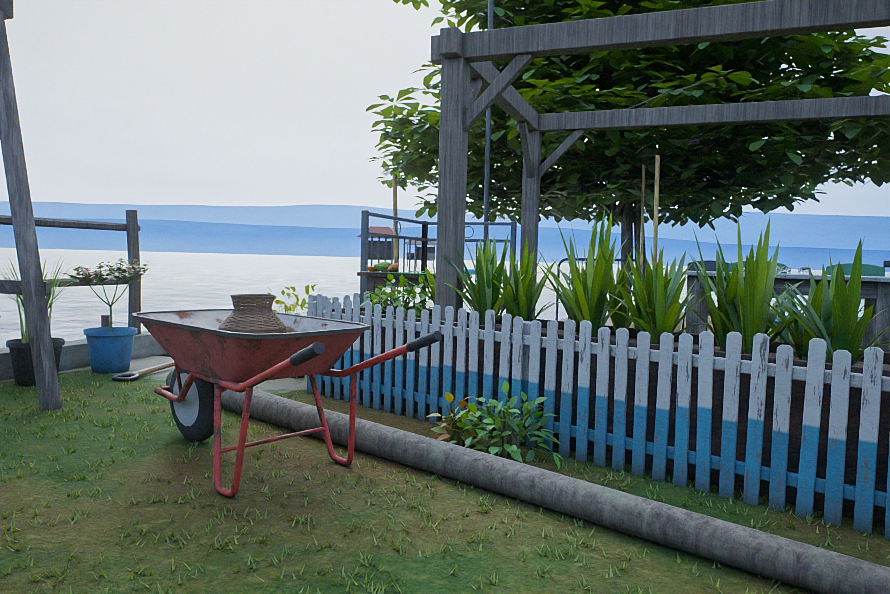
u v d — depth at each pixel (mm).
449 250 3318
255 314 2232
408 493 2099
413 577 1547
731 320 2431
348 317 3369
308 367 2193
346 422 2586
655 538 1748
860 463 1886
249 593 1453
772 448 2041
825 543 1792
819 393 1951
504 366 2718
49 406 3052
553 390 2564
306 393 3577
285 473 2259
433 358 2983
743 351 2385
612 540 1784
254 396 3000
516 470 2061
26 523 1791
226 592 1455
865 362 1872
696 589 1527
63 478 2150
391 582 1520
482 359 2917
